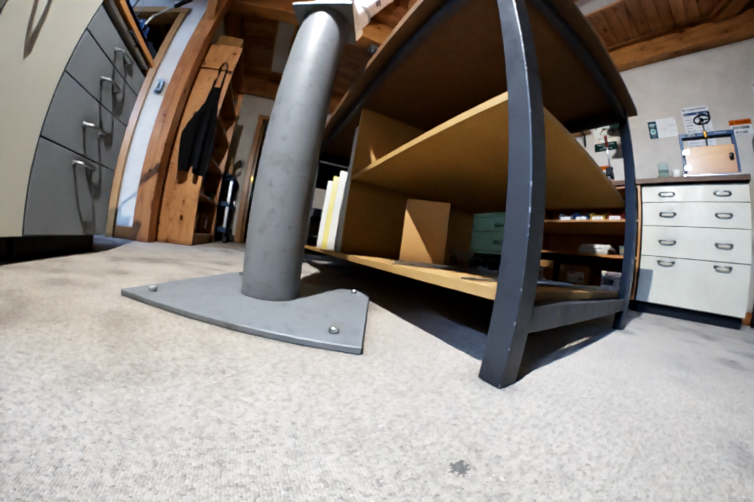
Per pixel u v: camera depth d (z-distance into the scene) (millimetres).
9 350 81
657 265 1018
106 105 513
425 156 679
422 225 747
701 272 732
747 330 441
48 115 267
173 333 285
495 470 141
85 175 512
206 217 2330
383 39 2200
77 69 304
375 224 1108
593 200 693
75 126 392
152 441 109
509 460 150
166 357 222
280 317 432
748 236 450
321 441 166
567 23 390
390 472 142
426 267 675
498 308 301
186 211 1691
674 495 54
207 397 183
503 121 418
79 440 71
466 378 307
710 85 694
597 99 634
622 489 85
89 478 54
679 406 155
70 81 298
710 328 568
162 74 1303
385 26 2195
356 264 2461
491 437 183
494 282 420
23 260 286
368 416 210
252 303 485
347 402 229
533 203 275
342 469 140
